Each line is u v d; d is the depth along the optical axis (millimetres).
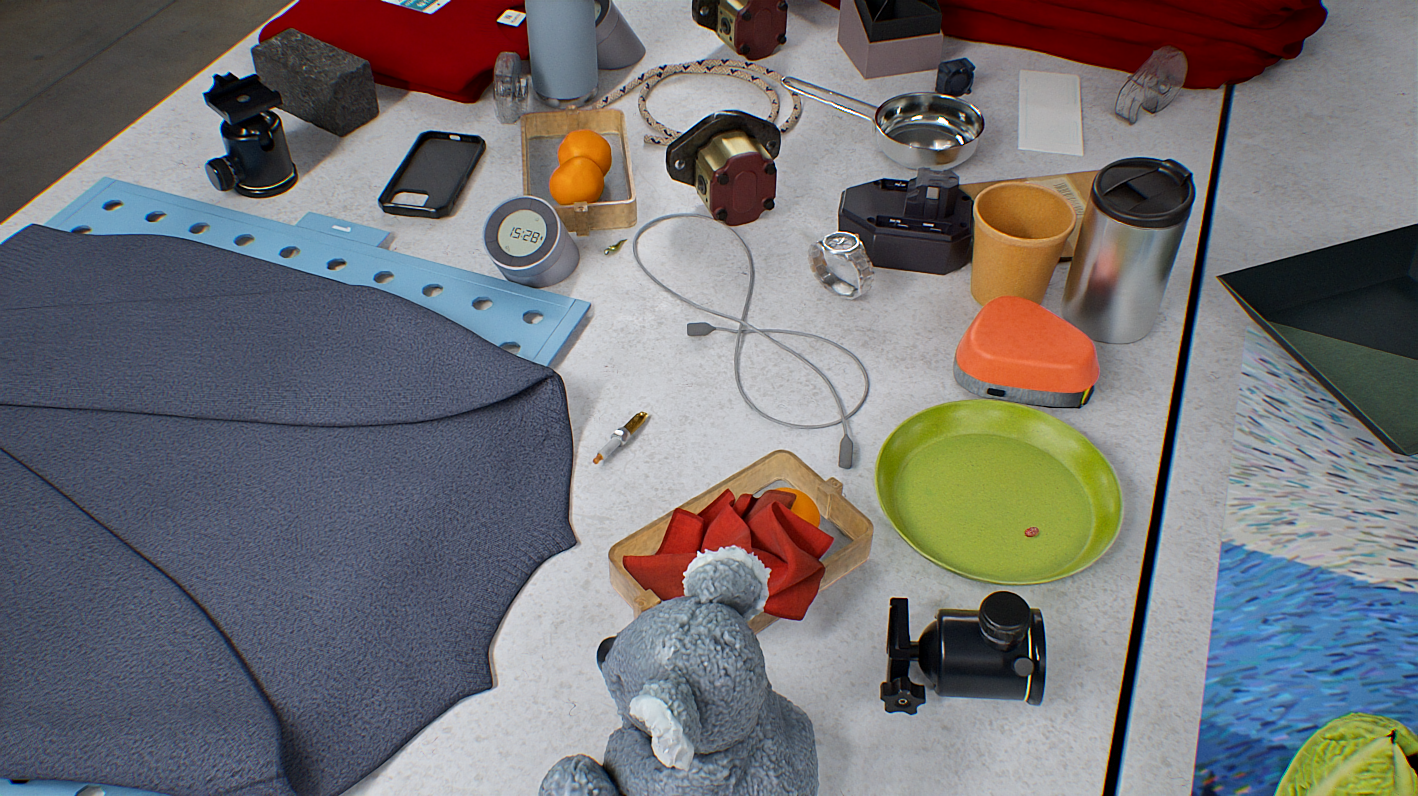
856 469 1122
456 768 910
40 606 970
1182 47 1606
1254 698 957
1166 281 1209
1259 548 1061
